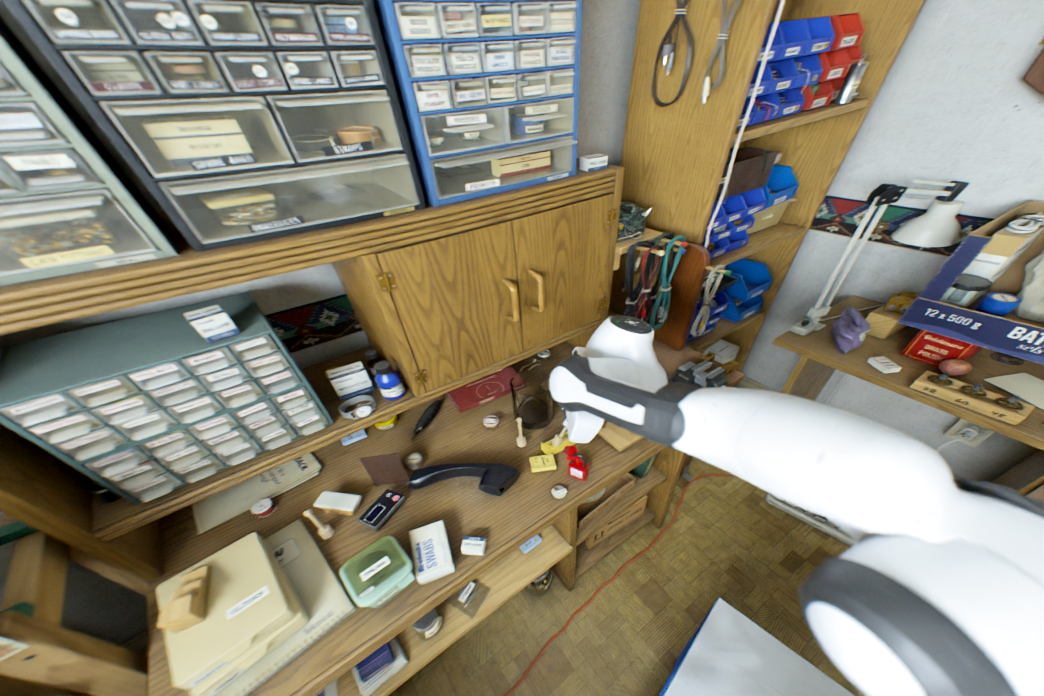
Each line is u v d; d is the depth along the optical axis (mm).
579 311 1063
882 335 1243
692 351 1309
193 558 825
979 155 1139
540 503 873
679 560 1391
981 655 261
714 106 952
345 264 792
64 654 608
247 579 706
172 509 736
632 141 1149
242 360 681
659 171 1125
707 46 915
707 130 985
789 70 1008
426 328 813
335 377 867
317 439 822
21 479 627
